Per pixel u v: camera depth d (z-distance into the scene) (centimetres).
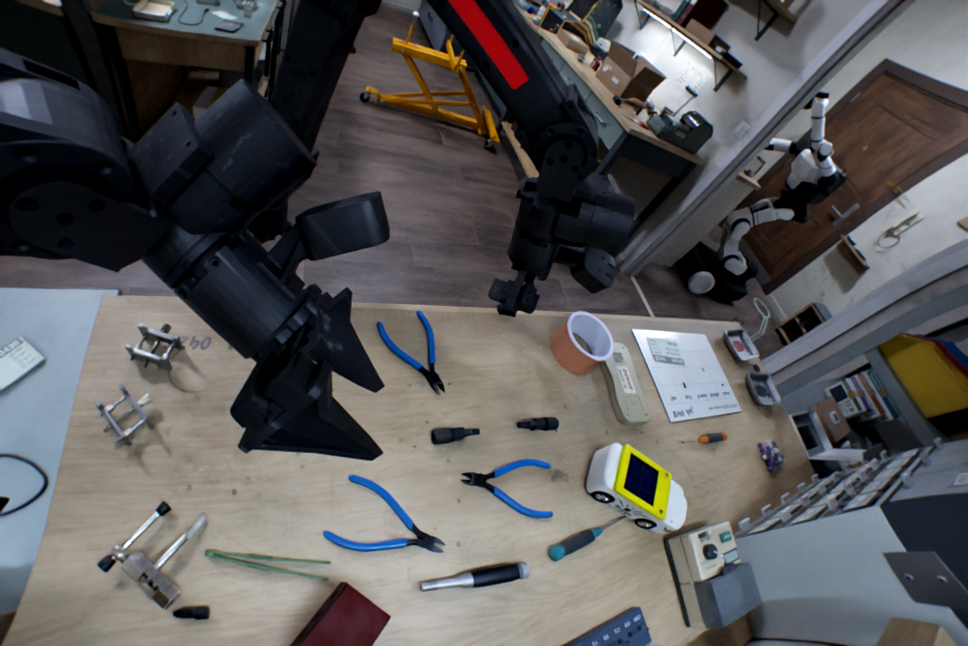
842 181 188.4
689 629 43.7
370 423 44.0
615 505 48.6
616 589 43.6
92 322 46.4
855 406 101.6
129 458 31.8
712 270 269.0
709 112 187.4
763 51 154.1
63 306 45.5
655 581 46.0
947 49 213.4
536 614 38.8
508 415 51.8
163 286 129.7
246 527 33.4
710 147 189.3
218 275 19.2
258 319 20.5
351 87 255.8
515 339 59.6
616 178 255.5
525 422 50.5
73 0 84.0
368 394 45.8
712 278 265.6
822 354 141.7
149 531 29.5
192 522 31.5
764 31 151.4
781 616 43.0
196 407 37.2
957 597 29.5
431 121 267.5
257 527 33.8
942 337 100.7
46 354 41.5
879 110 243.0
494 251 212.2
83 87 13.0
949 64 212.5
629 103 191.3
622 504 47.7
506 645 36.0
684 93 200.7
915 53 224.7
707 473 60.3
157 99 147.1
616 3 221.1
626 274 253.4
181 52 104.7
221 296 19.5
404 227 195.5
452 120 269.7
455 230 209.3
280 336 22.3
